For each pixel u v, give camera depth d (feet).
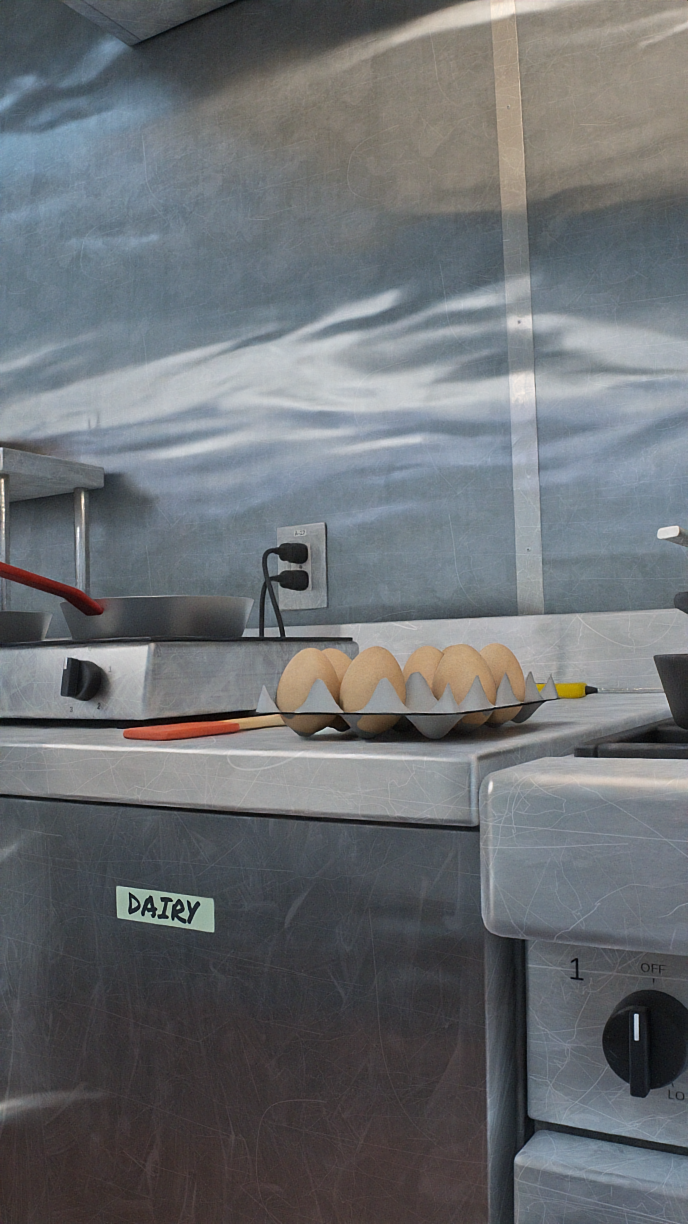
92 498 5.745
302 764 2.027
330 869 2.045
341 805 1.980
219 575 5.279
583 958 1.857
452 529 4.612
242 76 5.250
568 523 4.335
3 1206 2.541
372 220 4.839
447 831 1.915
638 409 4.184
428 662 2.443
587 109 4.296
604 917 1.614
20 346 6.073
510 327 4.471
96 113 5.790
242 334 5.224
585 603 4.294
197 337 5.374
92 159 5.797
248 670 3.110
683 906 1.551
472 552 4.561
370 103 4.851
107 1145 2.351
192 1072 2.221
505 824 1.703
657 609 4.139
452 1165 1.898
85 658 2.858
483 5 4.547
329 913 2.045
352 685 2.160
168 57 5.516
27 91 6.101
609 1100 1.826
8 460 5.011
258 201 5.184
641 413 4.178
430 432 4.672
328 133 4.972
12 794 2.472
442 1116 1.911
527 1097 2.007
